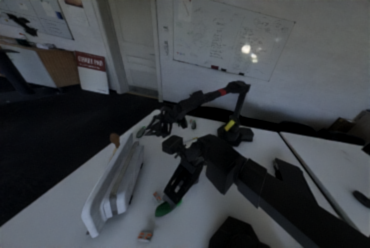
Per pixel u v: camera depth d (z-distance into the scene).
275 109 2.051
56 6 1.433
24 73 1.512
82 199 0.301
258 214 0.354
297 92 1.860
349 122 1.930
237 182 0.138
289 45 1.523
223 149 0.181
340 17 1.345
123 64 1.933
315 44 1.500
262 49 1.548
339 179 0.532
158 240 0.266
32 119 1.144
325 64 1.619
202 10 1.368
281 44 1.505
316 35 1.449
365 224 0.376
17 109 1.214
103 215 0.251
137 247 0.250
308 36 1.459
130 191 0.307
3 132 0.964
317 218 0.098
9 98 1.330
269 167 0.534
